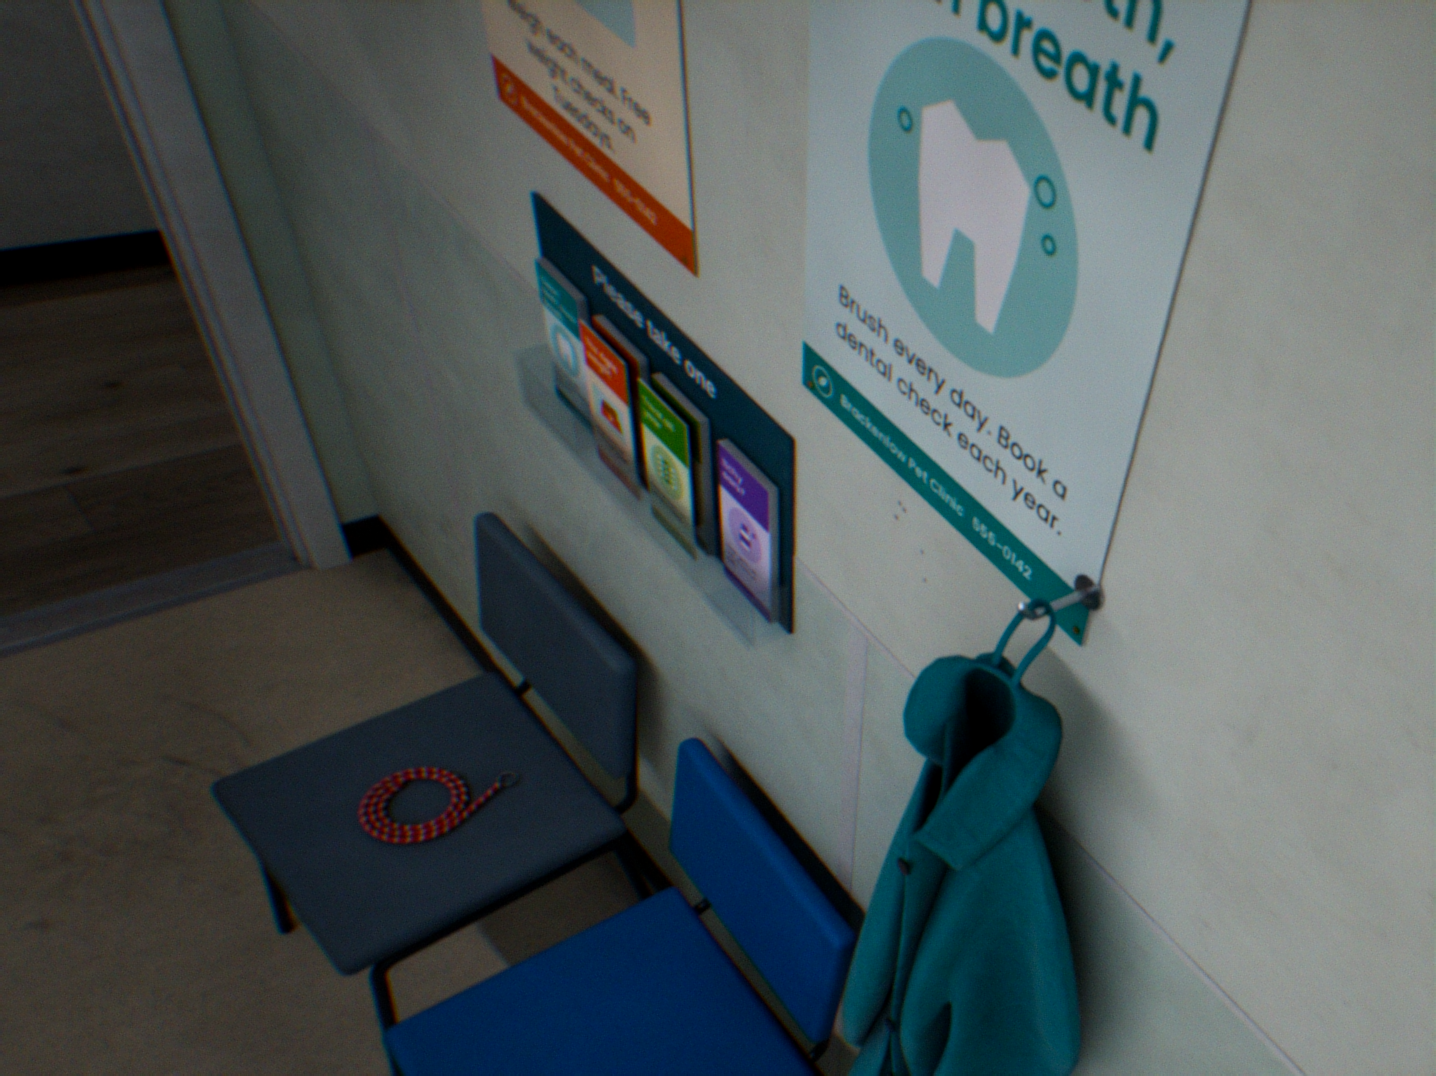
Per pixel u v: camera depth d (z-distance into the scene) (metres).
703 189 1.164
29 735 2.265
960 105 0.863
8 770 2.210
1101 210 0.811
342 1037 2.051
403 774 1.931
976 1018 1.239
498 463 1.964
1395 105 0.639
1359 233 0.686
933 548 1.145
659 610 1.729
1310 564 0.818
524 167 1.425
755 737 1.674
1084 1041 1.357
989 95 0.839
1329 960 0.986
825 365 1.135
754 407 1.261
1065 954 1.120
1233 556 0.867
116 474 2.729
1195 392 0.826
